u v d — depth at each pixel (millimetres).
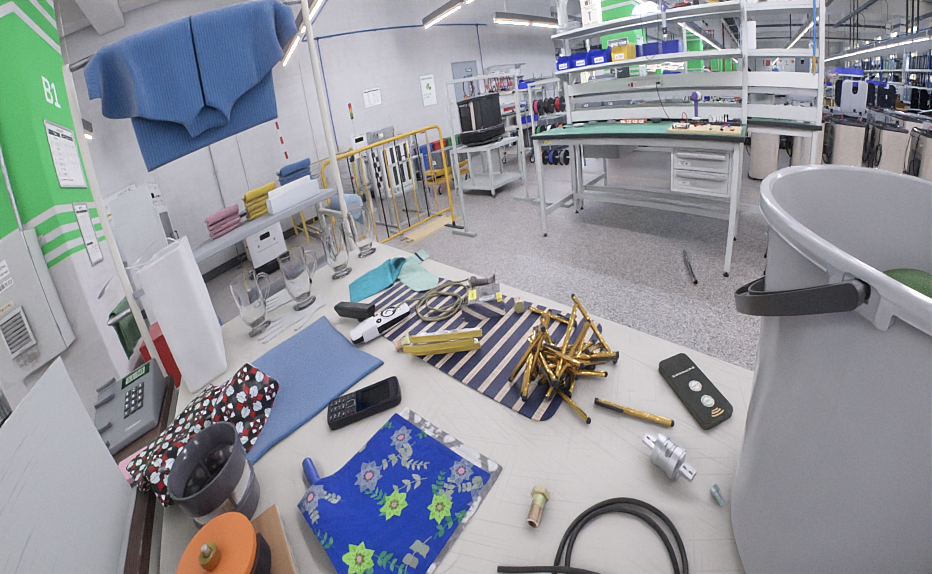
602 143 2380
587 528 283
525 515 311
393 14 6596
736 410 325
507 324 596
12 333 804
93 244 1341
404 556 295
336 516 328
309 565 297
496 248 3155
